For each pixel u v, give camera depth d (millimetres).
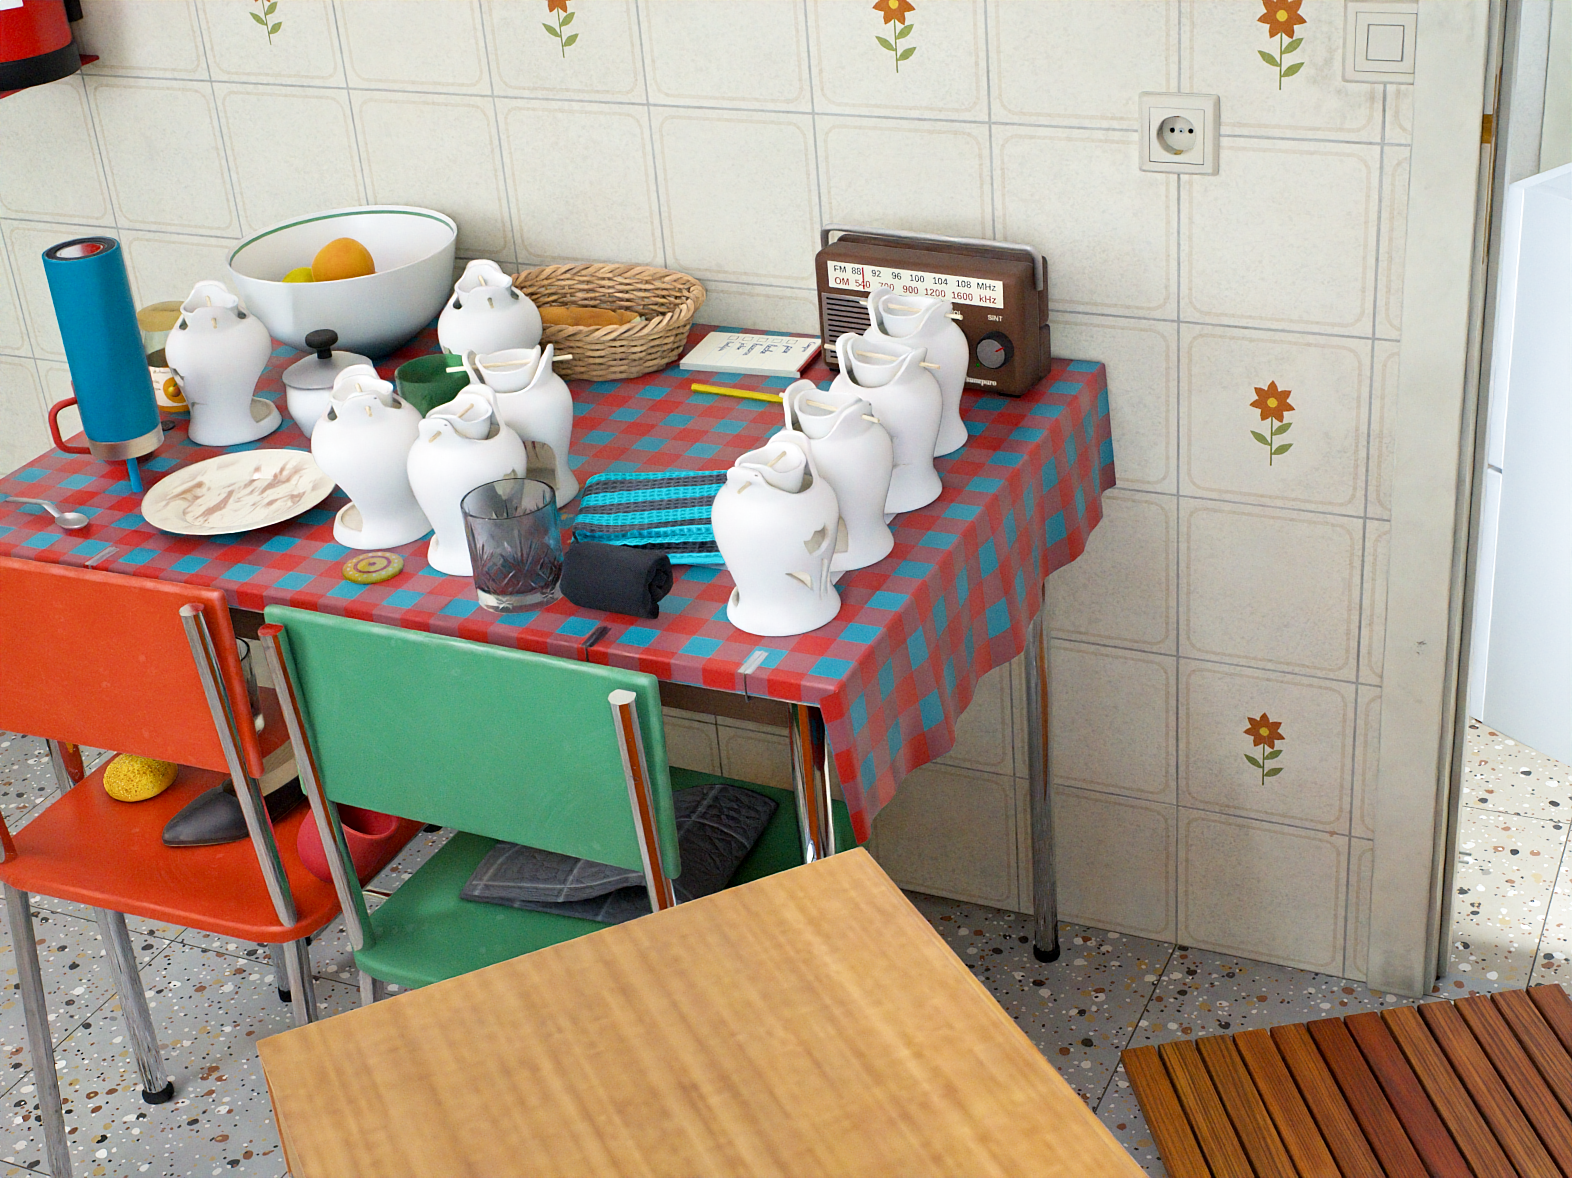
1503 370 2831
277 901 2075
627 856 1822
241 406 2332
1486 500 2927
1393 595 2345
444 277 2501
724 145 2445
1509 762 2982
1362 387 2265
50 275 2122
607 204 2544
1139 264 2305
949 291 2270
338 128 2653
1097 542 2479
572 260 2600
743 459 1878
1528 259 2742
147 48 2718
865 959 1487
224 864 2191
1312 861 2555
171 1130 2532
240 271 2536
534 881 2080
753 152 2434
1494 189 2156
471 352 2119
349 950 2808
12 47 2612
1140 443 2400
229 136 2728
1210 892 2636
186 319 2308
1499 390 2847
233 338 2298
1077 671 2570
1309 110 2157
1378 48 2092
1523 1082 2377
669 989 1475
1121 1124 2423
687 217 2507
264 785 2288
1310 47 2129
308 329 2447
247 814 2020
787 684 1827
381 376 2483
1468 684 2415
